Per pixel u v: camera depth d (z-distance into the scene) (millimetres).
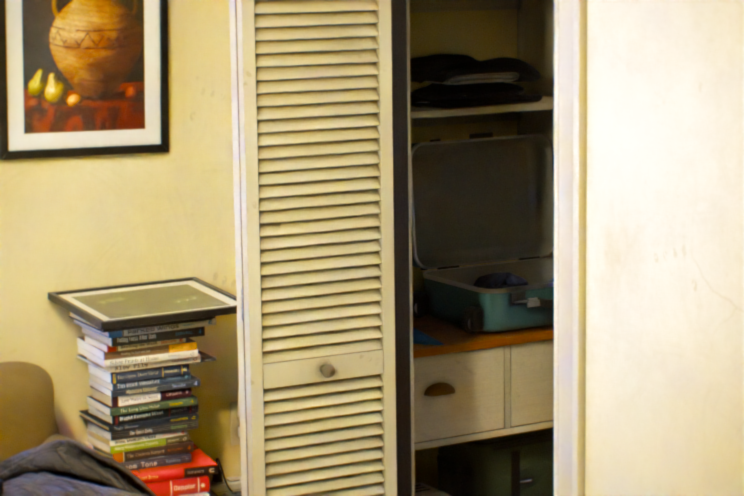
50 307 4644
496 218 5611
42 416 4387
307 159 4369
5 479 4166
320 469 4495
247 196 4295
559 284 3884
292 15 4305
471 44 5640
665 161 3577
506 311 5109
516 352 5136
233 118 4312
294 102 4323
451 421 5057
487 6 5628
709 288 3502
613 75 3689
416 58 5504
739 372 3452
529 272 5563
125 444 4576
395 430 4560
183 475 4598
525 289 5129
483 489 5277
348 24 4378
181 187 4781
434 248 5507
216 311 4474
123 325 4354
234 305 4508
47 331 4648
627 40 3642
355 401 4518
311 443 4460
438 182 5504
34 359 4640
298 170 4366
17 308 4601
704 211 3494
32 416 4362
